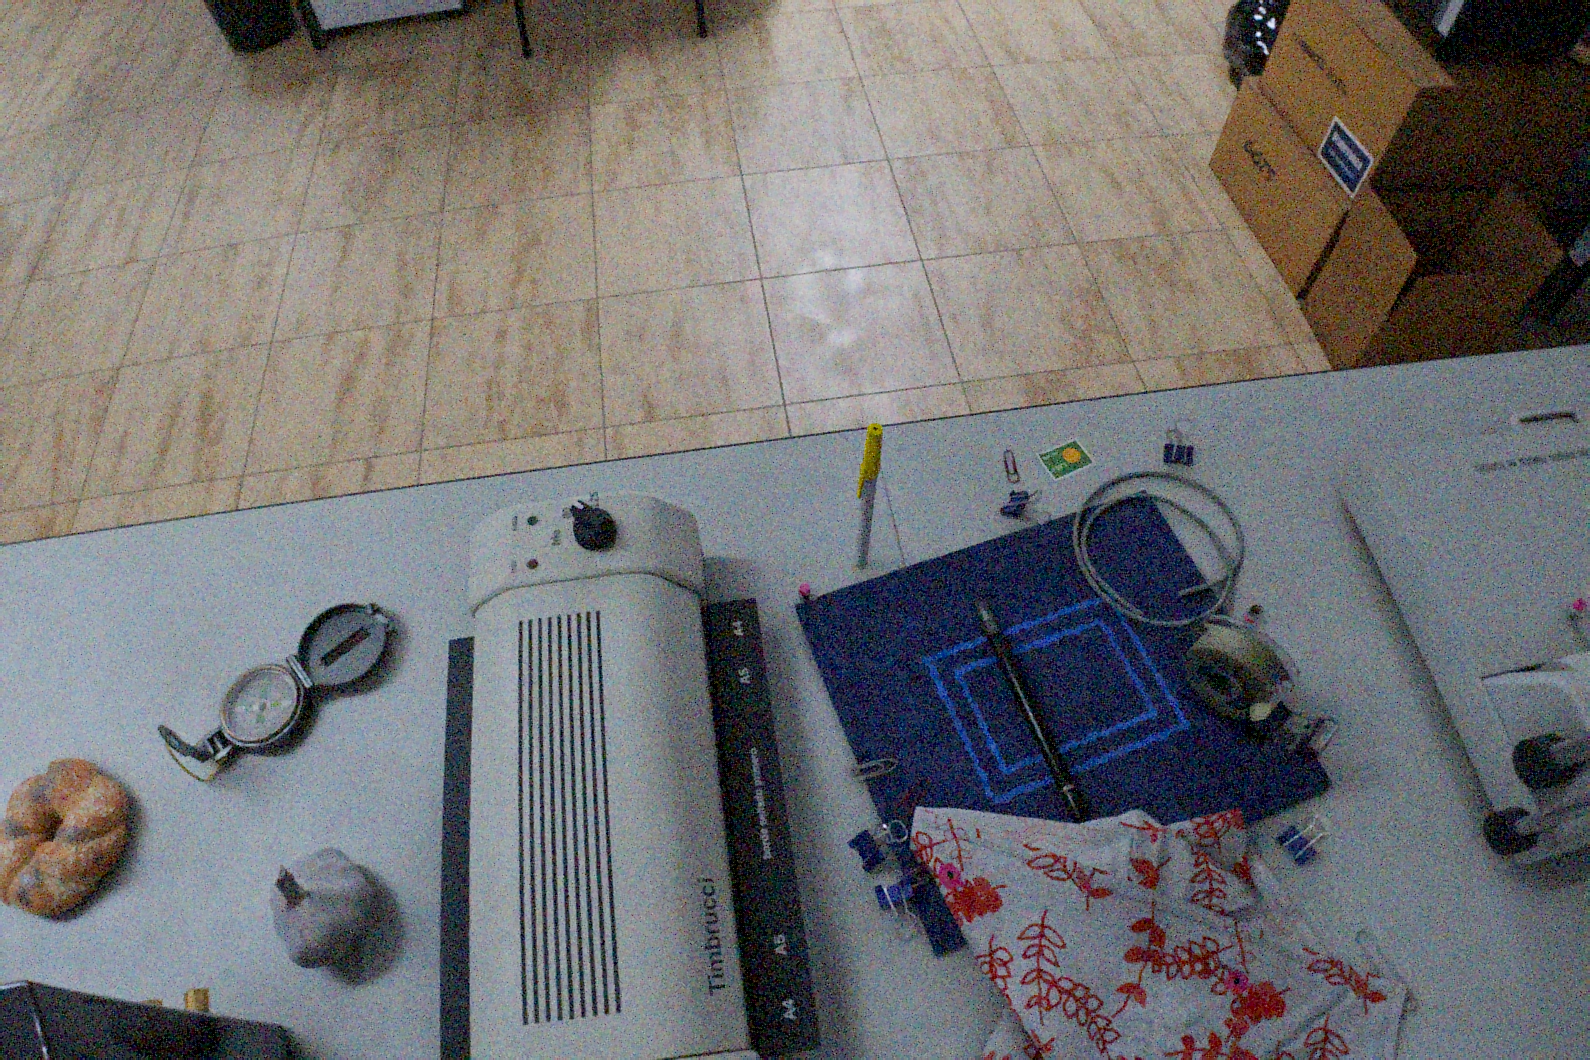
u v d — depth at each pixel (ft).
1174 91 7.783
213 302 6.670
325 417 6.045
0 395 6.266
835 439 2.183
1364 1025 1.485
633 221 6.984
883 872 1.665
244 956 1.595
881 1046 1.513
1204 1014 1.494
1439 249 5.950
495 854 1.432
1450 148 5.425
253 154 7.632
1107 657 1.859
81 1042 1.000
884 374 6.129
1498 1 4.678
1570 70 5.156
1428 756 1.741
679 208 7.050
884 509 2.076
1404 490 1.888
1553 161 5.672
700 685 1.661
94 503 5.726
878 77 7.918
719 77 7.966
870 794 1.733
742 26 8.405
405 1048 1.517
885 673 1.854
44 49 8.952
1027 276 6.585
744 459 2.158
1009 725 1.791
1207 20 8.423
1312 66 5.834
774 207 7.032
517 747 1.507
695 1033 1.300
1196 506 2.063
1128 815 1.604
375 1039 1.524
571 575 1.674
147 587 2.009
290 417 6.054
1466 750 1.744
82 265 6.977
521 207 7.106
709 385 6.112
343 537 2.068
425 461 5.832
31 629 1.955
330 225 7.077
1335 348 6.022
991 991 1.554
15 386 6.306
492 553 1.720
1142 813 1.613
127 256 7.003
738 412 5.986
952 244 6.775
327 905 1.513
